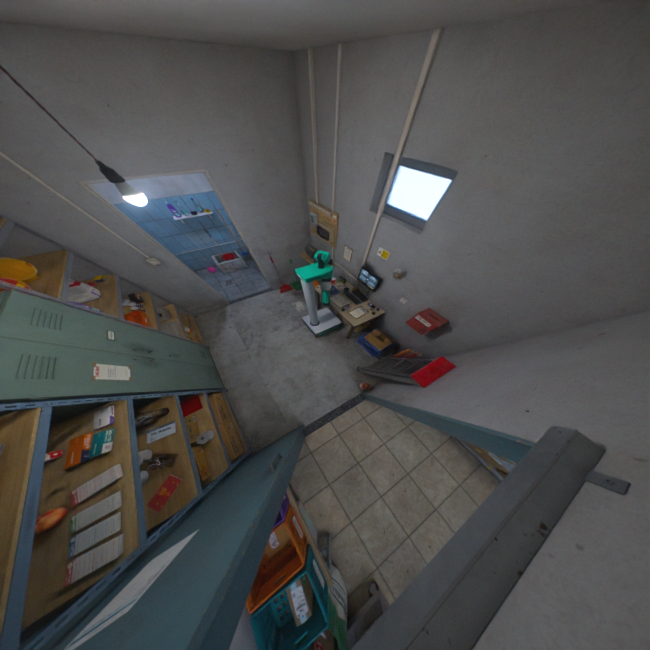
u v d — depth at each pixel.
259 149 1.470
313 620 0.996
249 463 1.470
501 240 0.860
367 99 0.953
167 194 2.391
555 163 0.616
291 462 1.234
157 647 0.340
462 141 0.764
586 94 0.509
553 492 0.268
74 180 1.171
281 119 1.377
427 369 1.186
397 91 0.835
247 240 2.147
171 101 1.084
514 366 0.770
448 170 0.913
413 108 0.813
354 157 1.226
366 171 1.217
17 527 0.544
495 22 0.551
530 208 0.724
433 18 0.557
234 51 1.038
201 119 1.197
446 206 0.960
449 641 0.193
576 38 0.477
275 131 1.420
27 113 0.919
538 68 0.541
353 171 1.301
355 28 0.671
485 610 0.206
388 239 1.426
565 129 0.565
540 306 0.895
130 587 0.591
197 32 0.791
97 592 0.586
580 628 0.173
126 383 1.133
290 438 1.585
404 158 1.041
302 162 1.699
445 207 0.966
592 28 0.456
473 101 0.676
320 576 1.119
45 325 0.954
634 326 0.599
